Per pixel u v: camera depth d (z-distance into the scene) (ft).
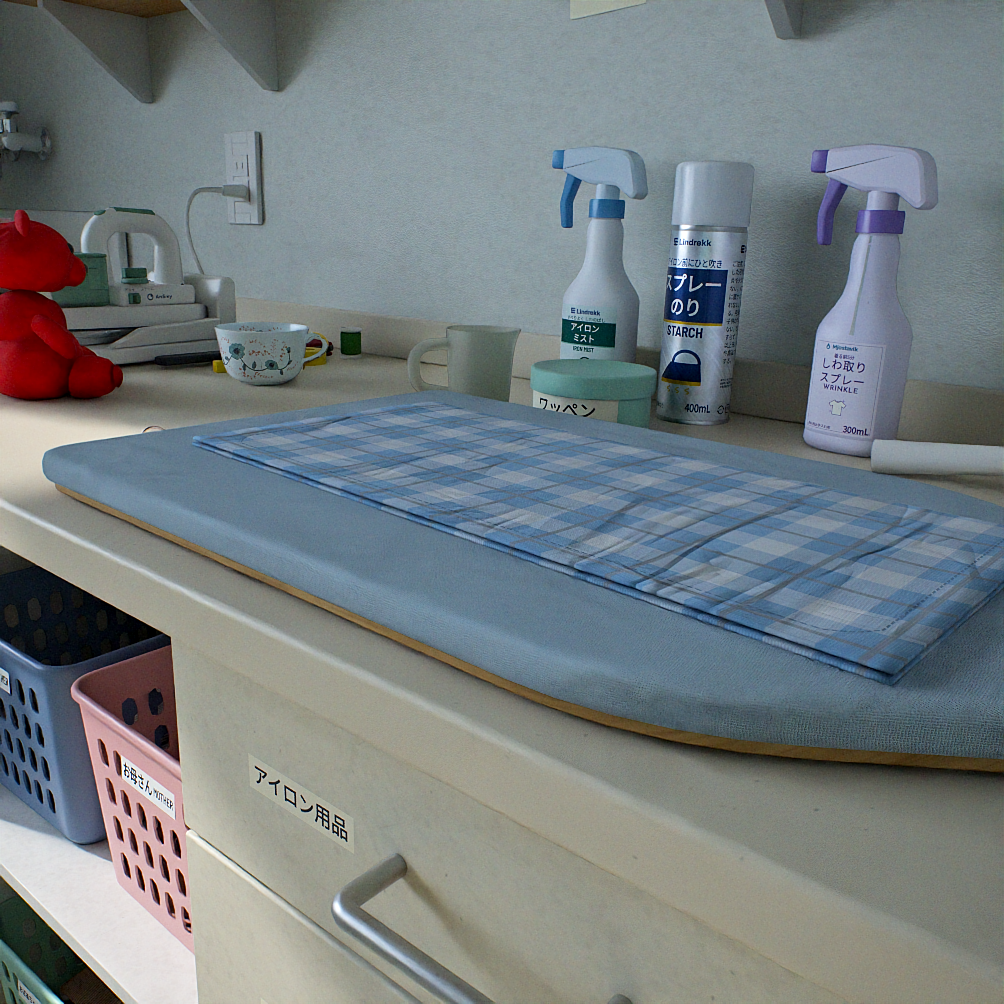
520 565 1.246
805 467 1.831
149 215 3.431
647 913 0.986
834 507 1.518
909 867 0.804
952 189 2.360
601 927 1.034
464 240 3.426
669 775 0.928
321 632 1.222
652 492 1.569
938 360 2.462
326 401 2.780
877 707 0.913
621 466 1.734
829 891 0.774
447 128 3.373
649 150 2.877
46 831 2.817
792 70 2.554
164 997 2.235
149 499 1.506
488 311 3.420
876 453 2.127
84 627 3.499
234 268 4.359
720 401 2.625
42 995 3.072
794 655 1.007
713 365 2.582
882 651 0.982
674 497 1.544
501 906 1.136
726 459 1.873
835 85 2.491
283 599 1.323
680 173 2.505
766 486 1.632
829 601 1.126
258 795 1.457
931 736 0.910
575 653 0.995
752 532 1.376
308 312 3.997
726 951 0.929
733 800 0.891
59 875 2.633
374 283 3.776
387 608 1.151
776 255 2.686
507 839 1.104
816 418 2.354
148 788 2.225
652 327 2.994
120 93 4.678
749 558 1.265
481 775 1.014
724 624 1.063
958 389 2.397
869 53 2.421
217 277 3.529
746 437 2.490
